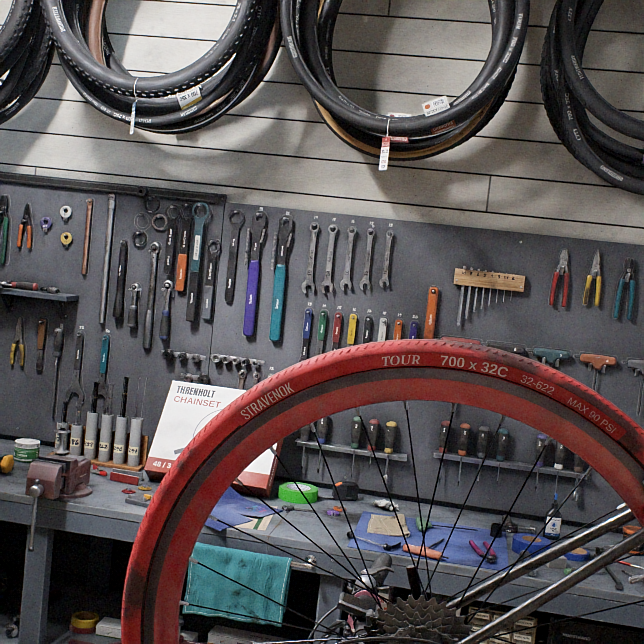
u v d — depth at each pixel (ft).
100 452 10.909
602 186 10.214
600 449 3.502
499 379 3.528
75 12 10.178
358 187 10.674
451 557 8.971
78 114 11.200
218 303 10.981
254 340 10.934
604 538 10.152
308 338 10.772
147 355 11.174
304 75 9.211
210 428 3.672
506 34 9.136
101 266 11.203
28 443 10.692
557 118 9.898
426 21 10.426
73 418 11.390
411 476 10.715
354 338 10.678
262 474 10.196
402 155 9.664
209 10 10.844
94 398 10.955
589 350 10.284
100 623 10.207
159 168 11.067
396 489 10.755
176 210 10.998
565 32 9.109
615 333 10.225
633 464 3.488
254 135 10.846
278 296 10.760
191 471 3.690
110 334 11.238
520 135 10.327
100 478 10.372
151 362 11.171
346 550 8.937
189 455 3.684
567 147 9.930
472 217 10.476
